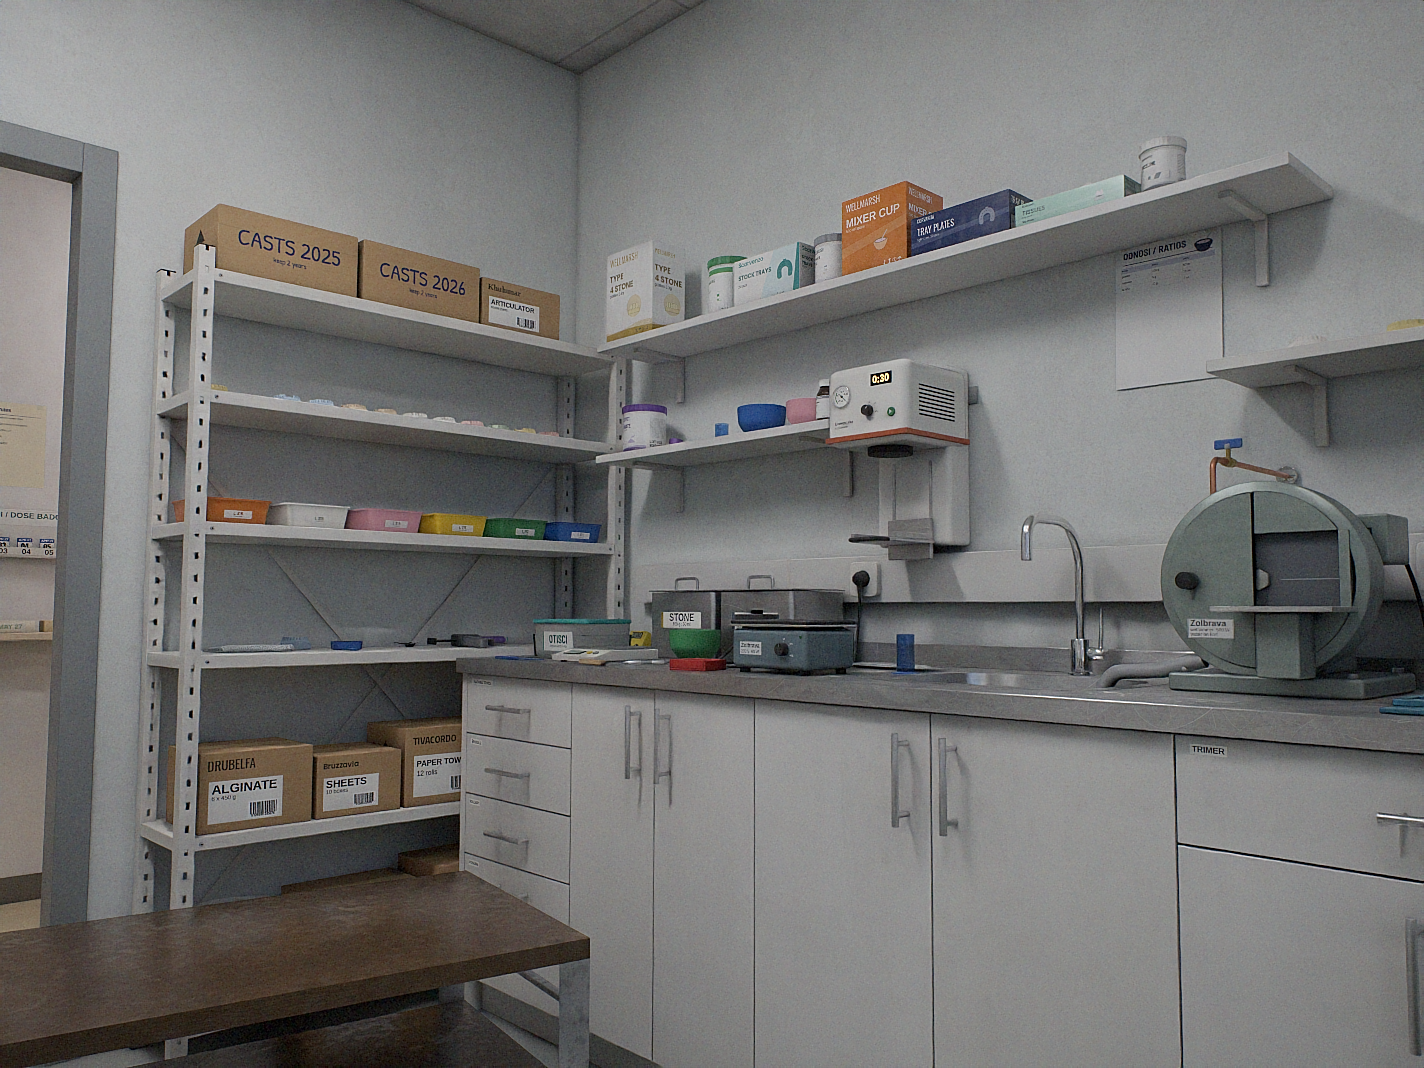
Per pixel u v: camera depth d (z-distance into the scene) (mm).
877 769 1858
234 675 2772
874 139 2702
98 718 2554
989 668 2372
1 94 2476
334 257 2704
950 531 2387
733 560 2988
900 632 2572
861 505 2675
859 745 1888
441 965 1789
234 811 2480
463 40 3326
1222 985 1435
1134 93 2217
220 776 2462
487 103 3375
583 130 3595
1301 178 1845
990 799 1698
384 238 3114
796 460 2838
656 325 2987
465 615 3239
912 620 2549
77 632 2523
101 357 2584
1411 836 1289
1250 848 1418
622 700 2361
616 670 2349
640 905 2285
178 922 2024
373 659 2707
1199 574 1719
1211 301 2080
